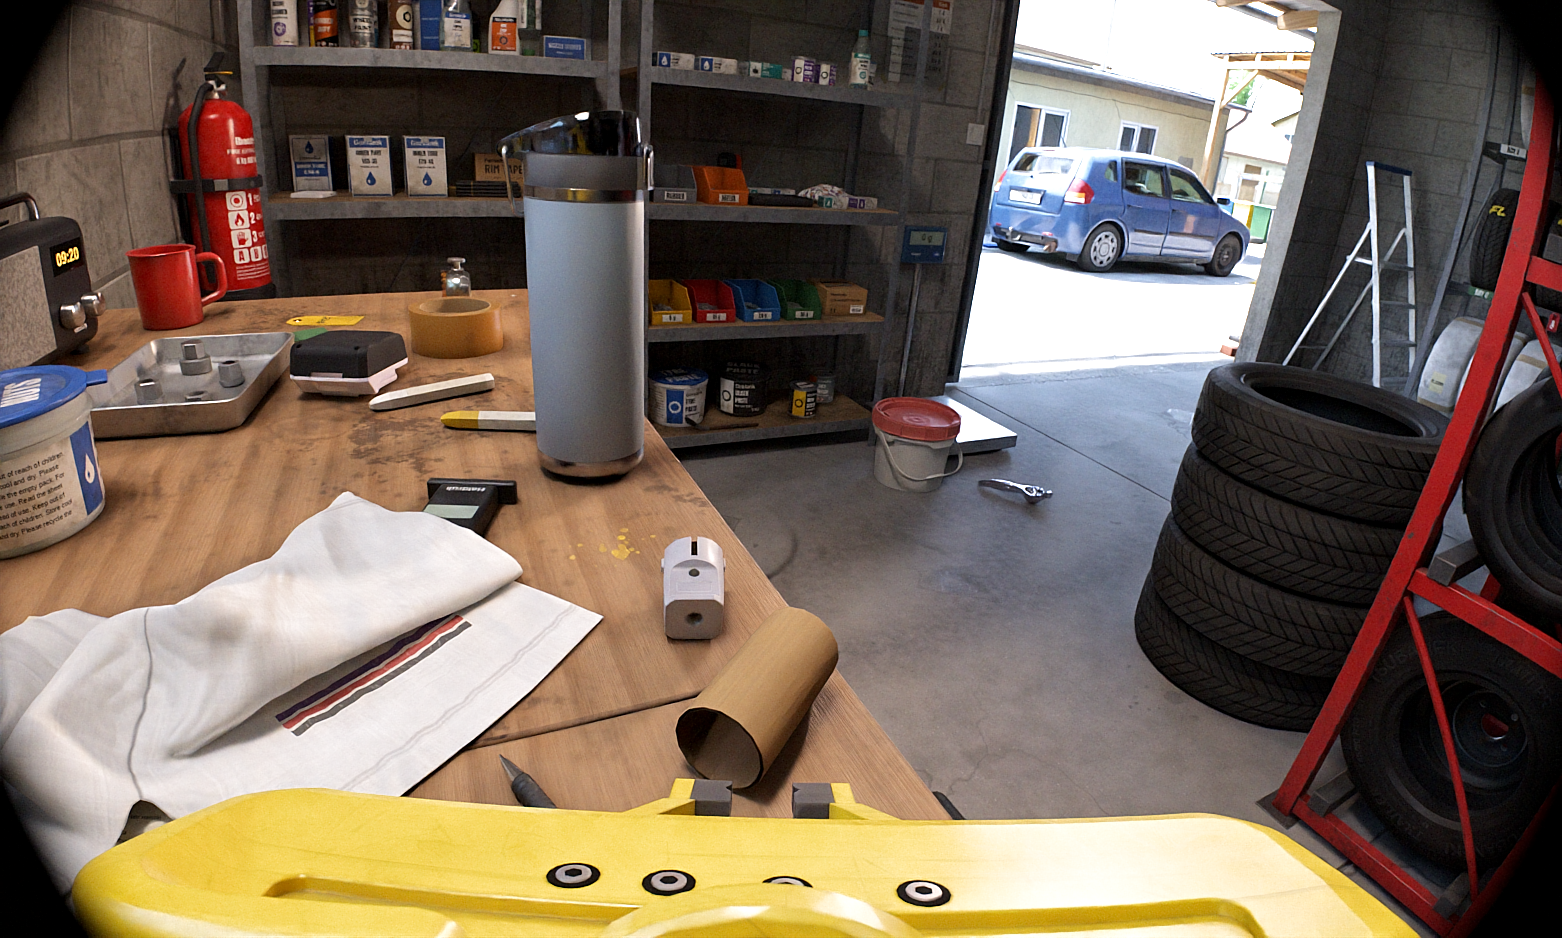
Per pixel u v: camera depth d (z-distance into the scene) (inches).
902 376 132.92
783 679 12.04
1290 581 57.36
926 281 130.98
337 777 10.87
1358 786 51.27
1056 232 330.84
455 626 14.58
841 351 129.26
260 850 4.12
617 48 80.51
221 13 68.33
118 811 9.00
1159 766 58.85
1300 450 55.16
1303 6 248.08
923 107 117.31
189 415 21.64
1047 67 429.65
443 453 22.33
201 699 10.90
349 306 38.22
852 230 120.80
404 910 2.97
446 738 11.91
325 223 88.67
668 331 96.68
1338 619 56.06
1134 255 344.95
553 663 13.92
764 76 91.22
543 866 4.38
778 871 4.48
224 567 15.78
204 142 53.98
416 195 80.85
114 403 23.43
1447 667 44.97
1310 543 55.64
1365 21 154.98
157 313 31.85
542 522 18.99
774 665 12.17
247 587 12.28
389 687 12.85
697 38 98.90
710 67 88.90
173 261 31.52
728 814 6.61
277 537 17.16
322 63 69.00
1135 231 337.23
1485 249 130.27
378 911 2.95
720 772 11.87
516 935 3.73
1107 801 55.24
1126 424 139.29
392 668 13.30
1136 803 55.11
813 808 6.63
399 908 2.99
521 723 12.56
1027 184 340.58
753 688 11.61
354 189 78.66
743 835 5.00
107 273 41.91
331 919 2.84
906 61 112.71
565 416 20.15
